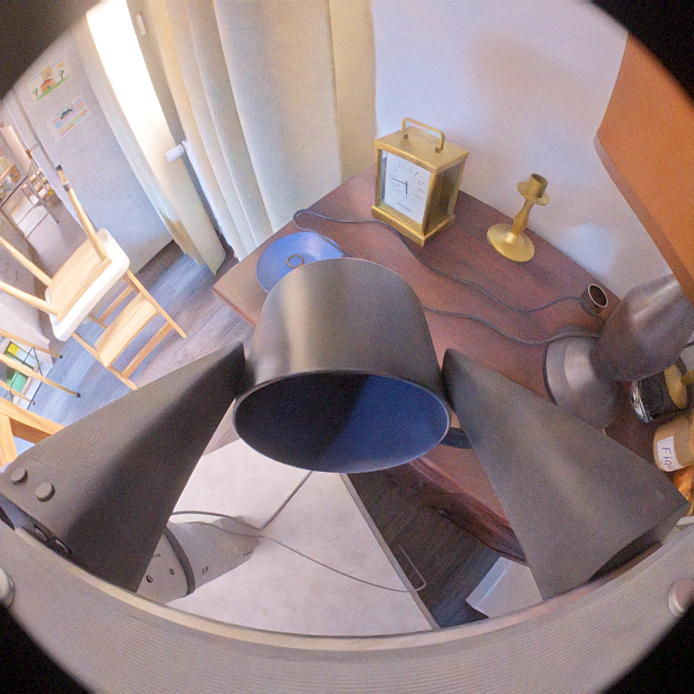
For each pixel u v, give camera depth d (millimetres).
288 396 162
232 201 625
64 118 592
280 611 386
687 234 68
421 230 414
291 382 168
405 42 314
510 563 813
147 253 1512
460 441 139
